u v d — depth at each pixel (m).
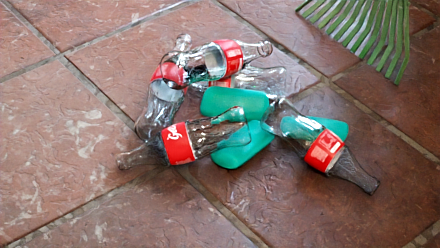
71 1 1.298
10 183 0.969
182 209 0.951
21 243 0.899
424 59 1.217
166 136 0.973
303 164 1.021
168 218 0.938
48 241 0.900
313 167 1.000
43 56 1.176
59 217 0.932
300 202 0.969
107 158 1.013
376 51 1.192
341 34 1.236
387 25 1.183
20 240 0.902
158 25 1.253
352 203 0.971
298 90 1.141
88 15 1.267
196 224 0.933
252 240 0.921
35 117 1.068
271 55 1.204
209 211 0.950
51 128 1.052
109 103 1.102
